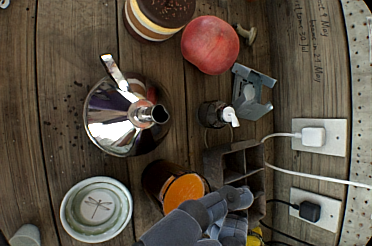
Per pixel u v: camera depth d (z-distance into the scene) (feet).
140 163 0.967
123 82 0.777
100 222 0.850
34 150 0.739
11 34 0.668
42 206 0.755
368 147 0.945
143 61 0.953
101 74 0.860
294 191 1.328
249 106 1.147
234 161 1.155
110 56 0.800
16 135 0.703
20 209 0.711
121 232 0.930
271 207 1.521
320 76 1.134
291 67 1.305
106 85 0.777
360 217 0.972
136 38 0.911
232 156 1.165
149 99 0.758
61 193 0.794
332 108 1.089
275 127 1.472
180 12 0.766
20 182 0.713
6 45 0.663
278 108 1.434
